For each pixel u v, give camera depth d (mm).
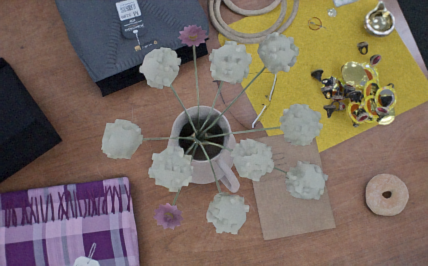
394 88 1027
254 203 969
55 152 989
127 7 962
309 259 944
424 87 1029
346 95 1023
